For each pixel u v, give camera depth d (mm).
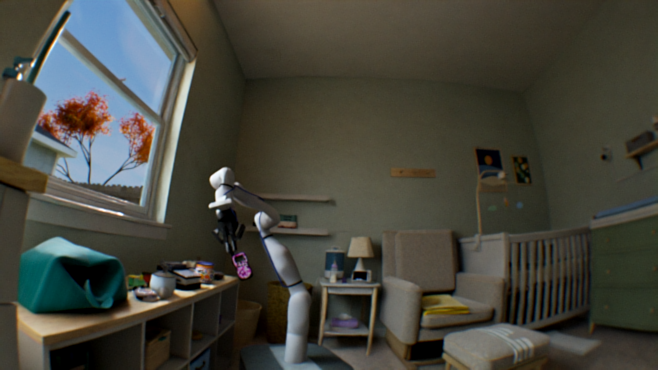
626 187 753
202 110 1884
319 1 1849
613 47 727
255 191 2600
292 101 2825
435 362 1204
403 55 2280
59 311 434
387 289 1722
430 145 2359
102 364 583
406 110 2525
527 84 2079
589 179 1216
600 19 779
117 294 577
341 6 1862
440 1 1553
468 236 2006
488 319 1097
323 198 2337
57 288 426
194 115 1759
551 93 1708
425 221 2160
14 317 214
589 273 1009
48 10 591
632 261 478
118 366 574
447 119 2393
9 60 500
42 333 309
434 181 2248
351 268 2190
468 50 1957
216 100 2149
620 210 671
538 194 1885
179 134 1566
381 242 2201
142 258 1191
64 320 398
